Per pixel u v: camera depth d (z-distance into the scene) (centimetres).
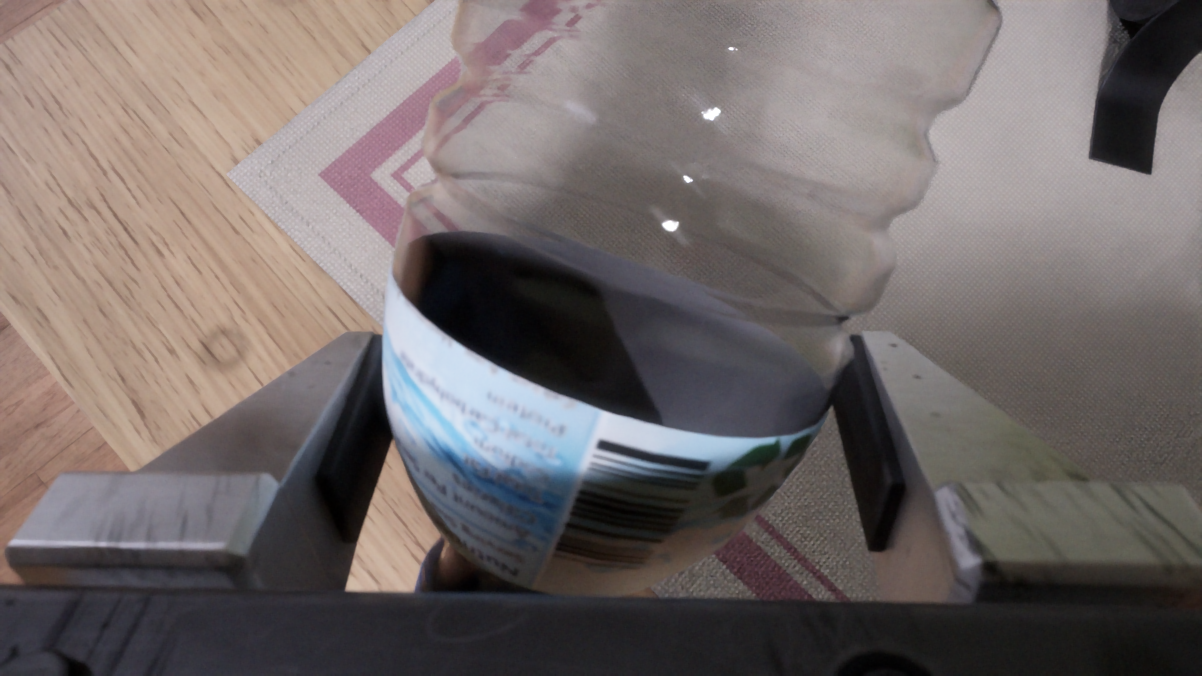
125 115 28.1
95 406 25.9
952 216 29.5
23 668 6.0
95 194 27.4
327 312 27.1
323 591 6.7
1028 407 28.1
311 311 27.1
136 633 6.3
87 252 27.0
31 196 27.2
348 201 27.9
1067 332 28.8
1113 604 7.2
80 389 26.0
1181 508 7.4
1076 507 7.5
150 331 26.5
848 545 26.6
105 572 7.7
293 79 28.8
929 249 29.1
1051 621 6.1
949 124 30.3
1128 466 27.9
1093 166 30.3
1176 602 7.1
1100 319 29.0
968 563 7.2
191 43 28.9
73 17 28.8
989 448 8.7
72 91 28.1
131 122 28.1
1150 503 7.5
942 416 9.2
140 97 28.3
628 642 6.1
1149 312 29.2
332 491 9.6
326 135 28.4
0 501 103.7
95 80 28.3
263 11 29.3
